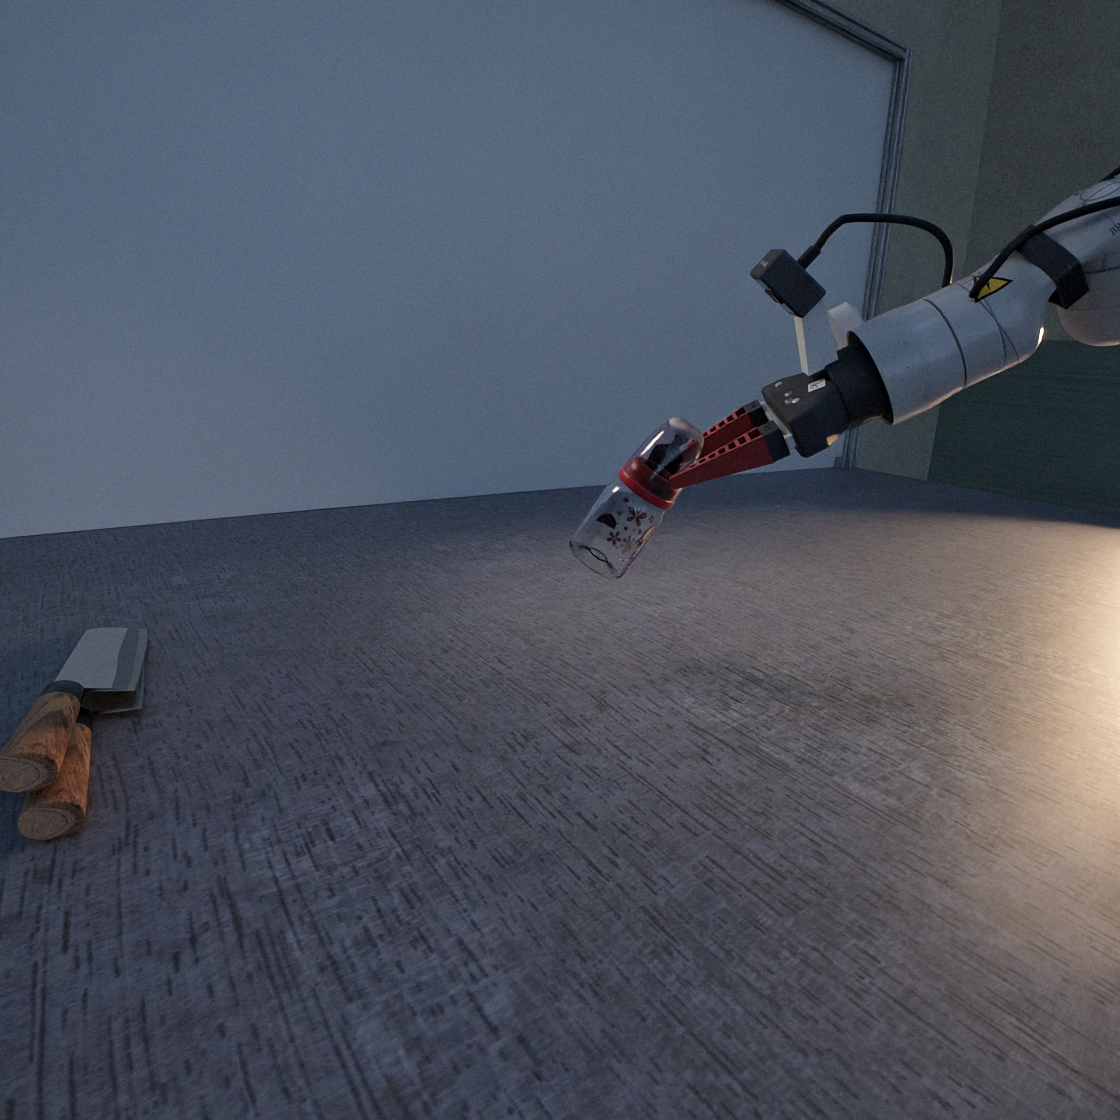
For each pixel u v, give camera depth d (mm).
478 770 416
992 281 436
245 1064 233
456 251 1069
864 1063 243
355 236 981
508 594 722
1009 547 1016
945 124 1854
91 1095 218
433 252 1050
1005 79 1897
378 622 634
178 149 834
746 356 1480
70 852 328
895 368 450
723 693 527
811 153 1433
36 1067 225
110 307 840
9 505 834
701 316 1381
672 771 424
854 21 1367
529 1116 222
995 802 401
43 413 830
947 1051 248
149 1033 241
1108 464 1837
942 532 1091
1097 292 427
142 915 294
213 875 321
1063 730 487
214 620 620
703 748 450
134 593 676
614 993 270
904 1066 242
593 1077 236
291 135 900
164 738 431
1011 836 371
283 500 1024
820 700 521
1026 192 1904
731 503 1238
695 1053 246
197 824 355
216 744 428
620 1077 237
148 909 298
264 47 854
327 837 352
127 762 403
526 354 1186
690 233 1311
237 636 588
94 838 339
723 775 421
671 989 273
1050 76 1803
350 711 476
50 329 811
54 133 761
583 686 529
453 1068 237
